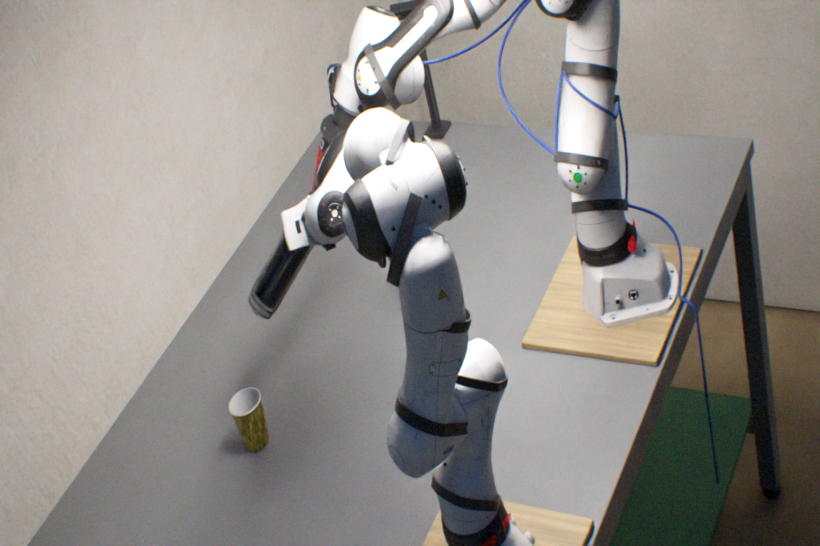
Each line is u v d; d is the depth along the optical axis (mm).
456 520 2513
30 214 3185
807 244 4233
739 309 4450
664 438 3780
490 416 2461
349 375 3203
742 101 4101
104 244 3405
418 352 2330
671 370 3012
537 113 4490
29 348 3208
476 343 2478
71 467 3352
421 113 4727
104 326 3423
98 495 3154
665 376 2950
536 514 2719
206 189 3738
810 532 3752
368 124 2336
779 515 3822
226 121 3796
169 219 3613
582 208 2974
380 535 2818
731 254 4388
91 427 3405
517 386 3016
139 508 3084
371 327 3306
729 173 3335
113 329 3452
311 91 4144
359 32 2894
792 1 3869
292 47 4045
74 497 3173
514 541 2549
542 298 3202
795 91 4000
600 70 2791
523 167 3597
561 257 3289
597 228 2978
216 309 3537
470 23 2768
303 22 4086
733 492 3925
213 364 3378
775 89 4029
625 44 4202
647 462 3736
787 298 4366
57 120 3241
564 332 3075
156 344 3598
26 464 3222
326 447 3051
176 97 3607
